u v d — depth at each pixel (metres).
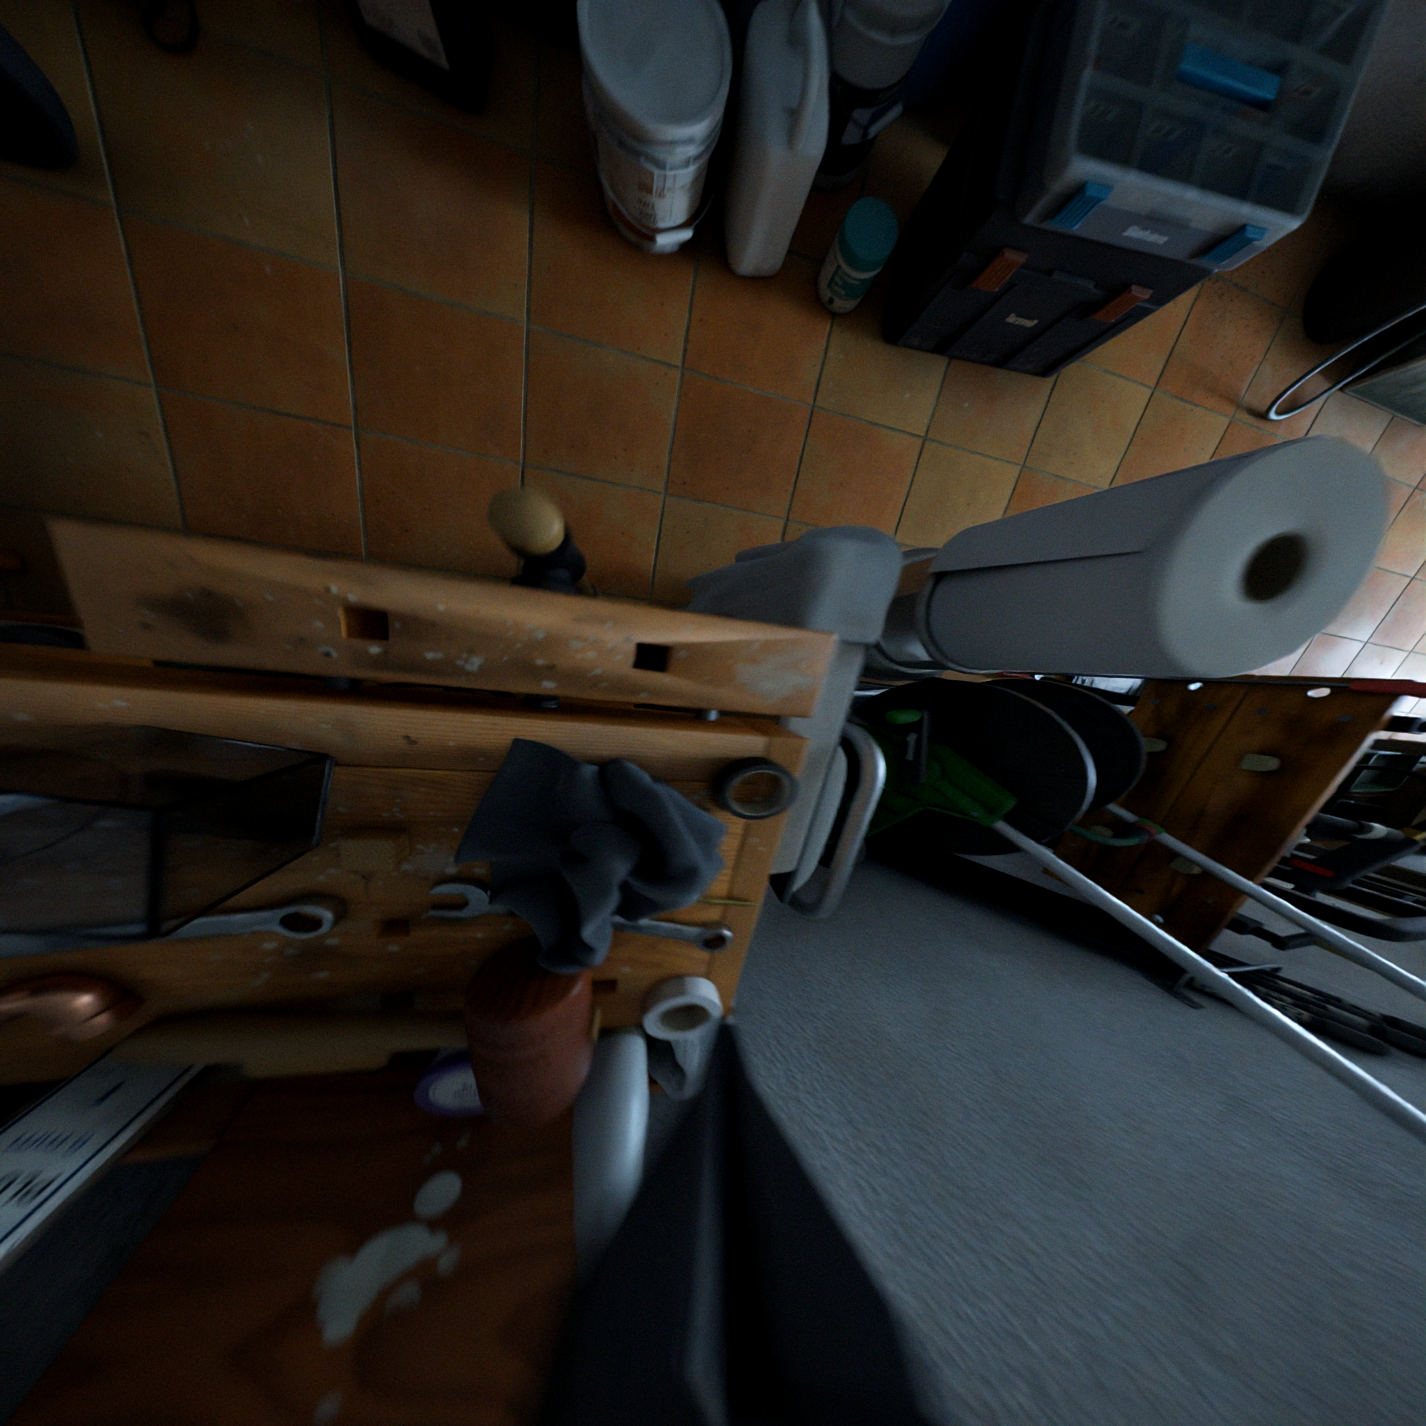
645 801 0.196
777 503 0.958
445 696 0.251
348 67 0.619
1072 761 0.470
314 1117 0.287
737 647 0.217
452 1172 0.272
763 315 0.825
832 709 0.380
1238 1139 0.387
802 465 0.939
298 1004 0.246
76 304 0.652
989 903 0.779
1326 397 1.131
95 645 0.165
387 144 0.653
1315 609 0.317
